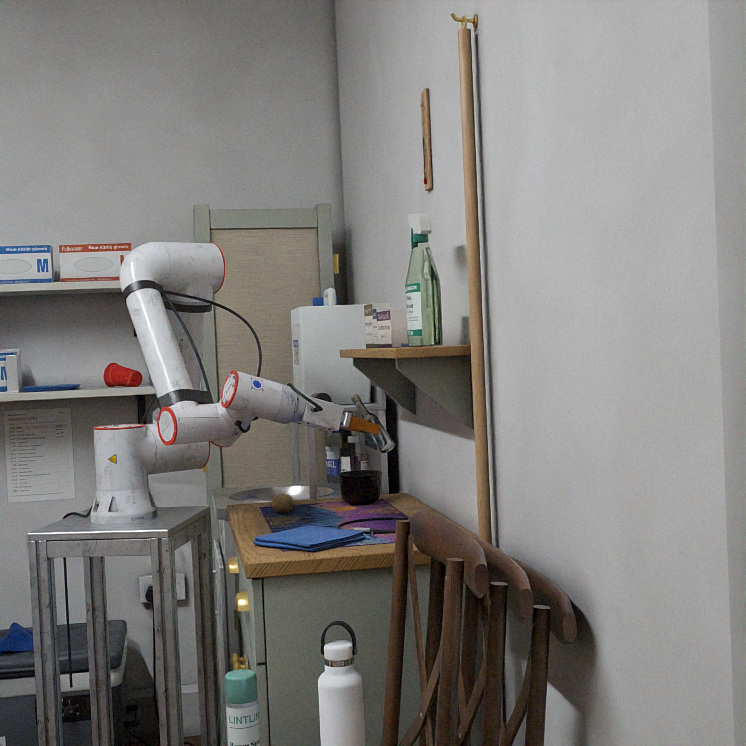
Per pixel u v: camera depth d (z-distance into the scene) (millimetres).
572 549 1663
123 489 2445
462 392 2184
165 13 3595
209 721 2637
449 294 2332
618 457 1471
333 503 2710
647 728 1419
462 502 2307
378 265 3122
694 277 1232
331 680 1761
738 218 1083
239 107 3642
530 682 1606
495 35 1923
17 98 3518
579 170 1561
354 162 3440
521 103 1801
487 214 2024
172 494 3625
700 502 1243
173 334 2327
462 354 2101
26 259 3366
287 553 2079
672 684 1339
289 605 2030
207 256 2463
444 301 2378
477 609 1969
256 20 3648
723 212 1102
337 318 2996
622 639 1487
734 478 1107
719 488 1198
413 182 2624
